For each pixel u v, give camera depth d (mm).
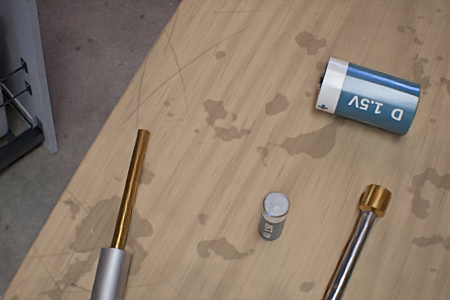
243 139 413
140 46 1459
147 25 1481
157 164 406
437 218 392
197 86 427
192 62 434
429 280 378
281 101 423
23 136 1289
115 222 392
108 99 1409
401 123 390
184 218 393
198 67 432
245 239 388
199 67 432
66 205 396
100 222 392
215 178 403
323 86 392
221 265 382
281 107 421
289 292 376
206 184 401
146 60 435
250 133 414
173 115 419
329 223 392
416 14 449
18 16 1018
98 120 1390
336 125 416
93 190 400
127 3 1505
